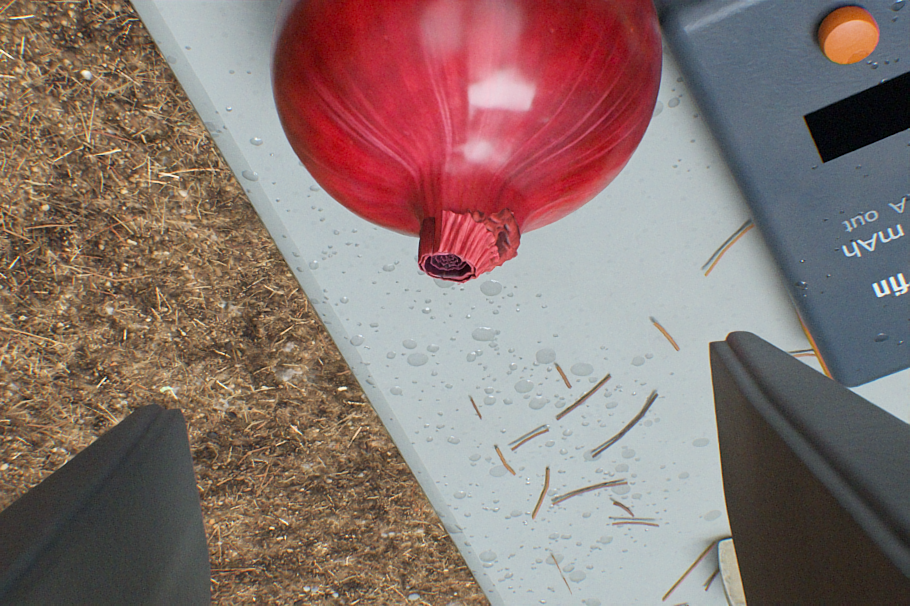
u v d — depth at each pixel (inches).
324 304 15.62
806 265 14.43
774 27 12.39
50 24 46.69
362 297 15.55
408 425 17.09
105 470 3.15
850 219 14.04
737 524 3.53
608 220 15.07
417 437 17.25
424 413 16.96
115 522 3.03
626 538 19.04
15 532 2.82
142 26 47.03
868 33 12.22
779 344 16.64
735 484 3.47
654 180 14.74
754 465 3.13
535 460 17.74
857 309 14.94
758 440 3.05
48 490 3.06
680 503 18.61
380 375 16.44
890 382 17.27
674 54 12.62
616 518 18.72
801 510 2.75
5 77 47.96
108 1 46.28
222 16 12.96
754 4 12.21
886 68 12.79
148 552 3.22
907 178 13.73
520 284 15.61
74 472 3.16
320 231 14.84
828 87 12.89
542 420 17.23
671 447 17.79
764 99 12.92
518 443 17.49
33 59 47.56
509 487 18.08
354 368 16.41
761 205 13.85
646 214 15.06
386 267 15.27
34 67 47.78
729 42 12.46
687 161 14.60
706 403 17.26
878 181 13.72
